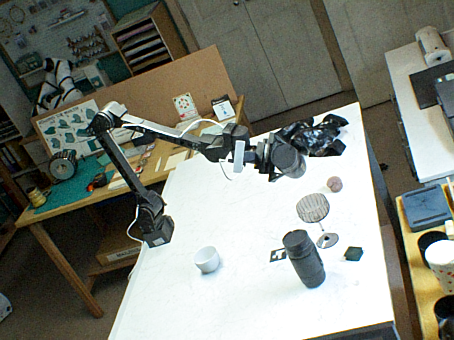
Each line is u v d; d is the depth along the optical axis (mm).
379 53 4087
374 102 4276
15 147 5070
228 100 3110
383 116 4117
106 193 3031
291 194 2123
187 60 3253
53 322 3766
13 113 4856
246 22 4513
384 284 1567
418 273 1713
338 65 4587
